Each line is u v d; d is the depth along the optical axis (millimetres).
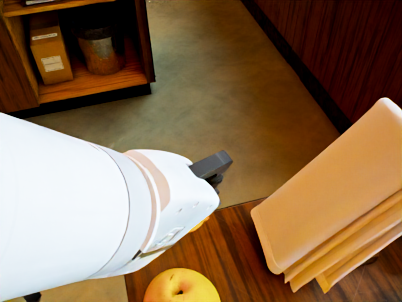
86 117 1836
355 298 493
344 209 436
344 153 463
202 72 2043
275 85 1957
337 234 462
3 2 1490
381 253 533
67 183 149
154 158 249
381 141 433
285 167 1604
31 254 133
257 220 536
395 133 423
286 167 1604
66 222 147
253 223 569
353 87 1553
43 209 134
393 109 435
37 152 140
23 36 1719
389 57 1316
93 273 195
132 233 203
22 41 1674
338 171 465
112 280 1302
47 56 1710
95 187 168
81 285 1293
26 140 138
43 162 140
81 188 158
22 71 1589
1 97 1649
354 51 1495
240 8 2475
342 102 1654
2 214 117
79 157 167
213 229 564
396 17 1244
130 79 1821
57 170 146
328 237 454
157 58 2137
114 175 191
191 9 2482
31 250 132
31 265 136
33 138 144
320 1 1645
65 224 146
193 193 262
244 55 2134
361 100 1521
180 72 2048
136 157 246
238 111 1836
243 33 2281
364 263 517
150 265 530
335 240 454
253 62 2090
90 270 186
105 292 1275
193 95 1921
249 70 2044
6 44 1491
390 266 520
